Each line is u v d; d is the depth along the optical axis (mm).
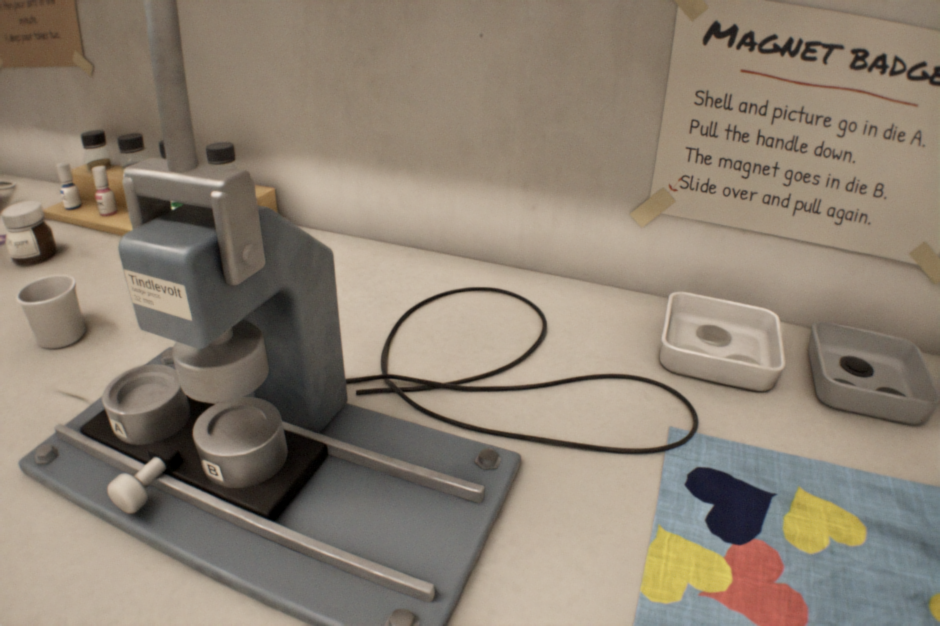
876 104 438
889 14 404
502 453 379
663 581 308
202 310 259
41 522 318
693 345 506
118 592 285
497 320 540
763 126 482
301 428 377
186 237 256
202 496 323
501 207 612
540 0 502
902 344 478
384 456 359
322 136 648
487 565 318
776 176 497
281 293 328
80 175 735
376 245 669
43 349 473
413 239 669
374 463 359
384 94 598
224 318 275
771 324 511
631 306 569
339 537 317
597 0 485
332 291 365
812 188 489
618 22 488
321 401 379
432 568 302
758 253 536
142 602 282
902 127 437
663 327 538
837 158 470
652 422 425
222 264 262
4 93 818
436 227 651
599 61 510
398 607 281
